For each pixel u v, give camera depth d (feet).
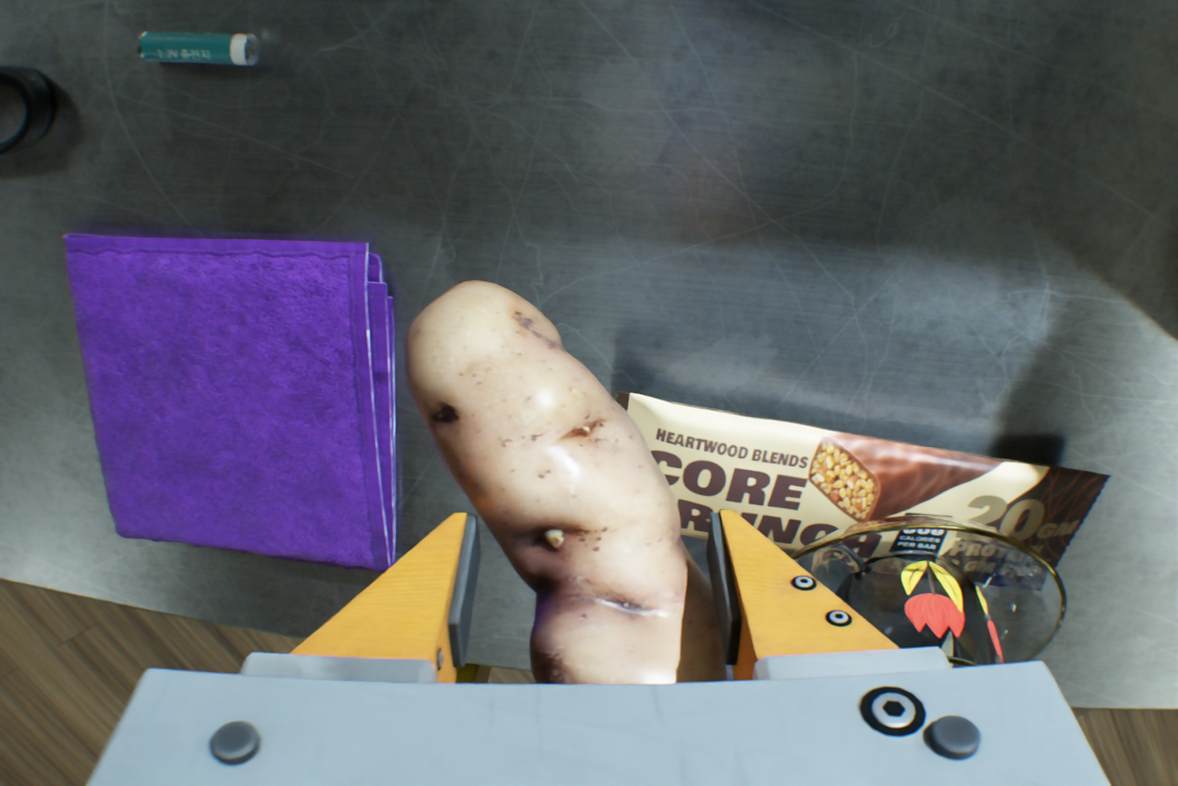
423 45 0.913
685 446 1.005
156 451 1.139
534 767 0.318
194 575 1.258
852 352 1.006
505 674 5.581
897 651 0.420
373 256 1.012
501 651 1.248
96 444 1.157
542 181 0.963
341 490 1.129
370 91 0.939
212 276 1.024
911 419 1.033
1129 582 1.097
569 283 1.009
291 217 1.010
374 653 0.446
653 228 0.972
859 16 0.852
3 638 6.111
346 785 0.309
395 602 0.488
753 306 0.997
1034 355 0.982
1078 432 1.015
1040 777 0.297
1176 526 1.054
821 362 1.016
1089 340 0.965
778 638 0.451
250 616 1.278
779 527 1.051
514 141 0.948
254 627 1.287
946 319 0.977
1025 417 1.015
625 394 1.004
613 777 0.313
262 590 1.253
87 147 0.996
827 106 0.896
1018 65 0.850
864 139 0.905
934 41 0.853
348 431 1.091
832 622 0.460
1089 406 0.999
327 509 1.144
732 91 0.901
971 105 0.875
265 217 1.013
